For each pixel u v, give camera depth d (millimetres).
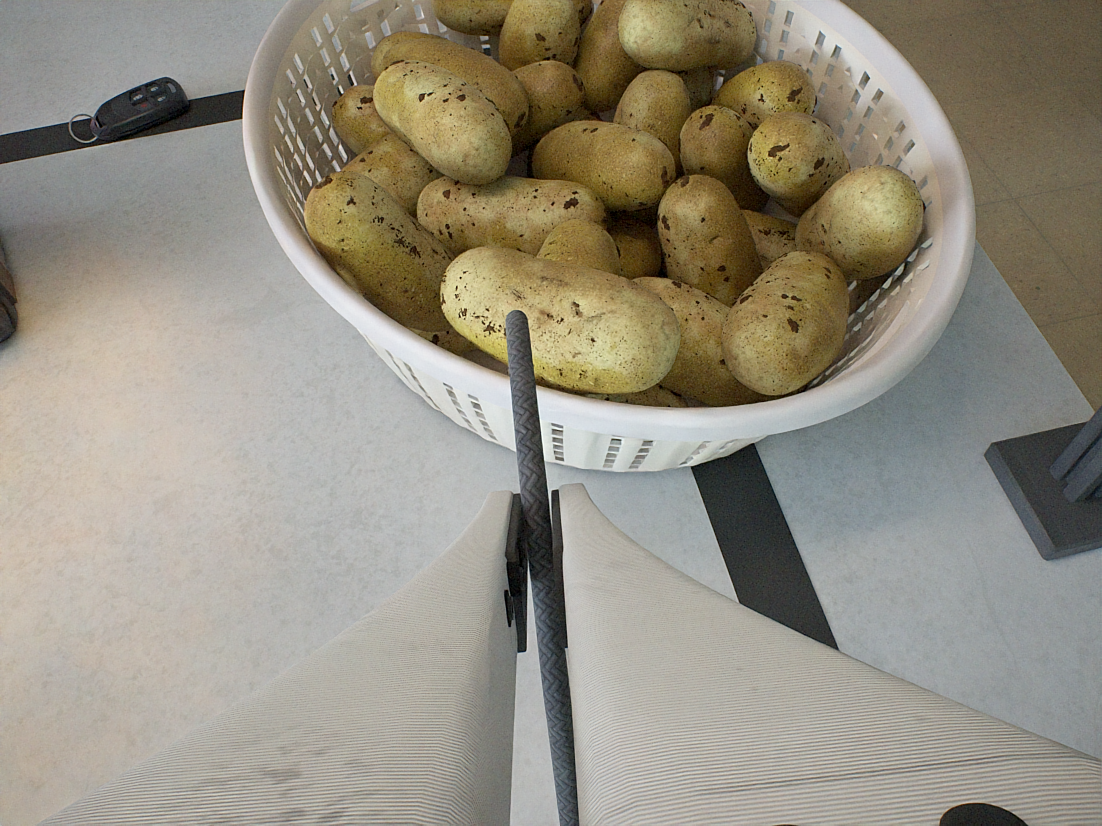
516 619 97
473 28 523
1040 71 1903
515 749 356
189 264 525
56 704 375
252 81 436
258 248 530
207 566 409
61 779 356
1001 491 412
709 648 65
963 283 338
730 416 307
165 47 663
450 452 439
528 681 371
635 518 413
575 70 513
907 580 389
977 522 403
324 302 502
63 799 352
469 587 84
